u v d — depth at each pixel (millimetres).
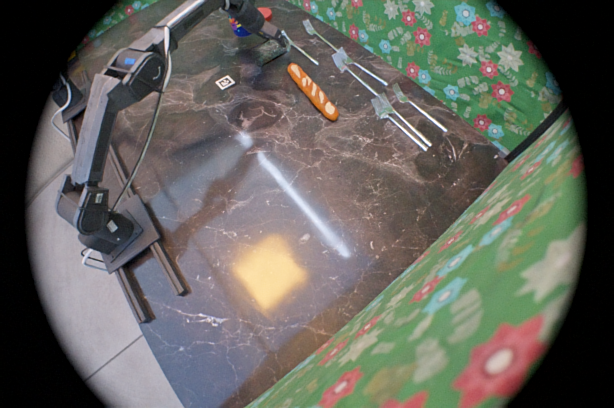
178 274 498
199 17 437
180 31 415
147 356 1186
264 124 651
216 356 441
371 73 711
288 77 720
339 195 565
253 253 517
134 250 496
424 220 537
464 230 366
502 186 407
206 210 557
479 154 603
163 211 559
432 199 556
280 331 457
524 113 499
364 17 694
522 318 92
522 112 502
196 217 551
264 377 426
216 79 727
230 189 577
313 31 811
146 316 456
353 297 478
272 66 743
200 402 408
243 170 597
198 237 533
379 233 528
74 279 1344
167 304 478
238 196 569
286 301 478
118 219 465
